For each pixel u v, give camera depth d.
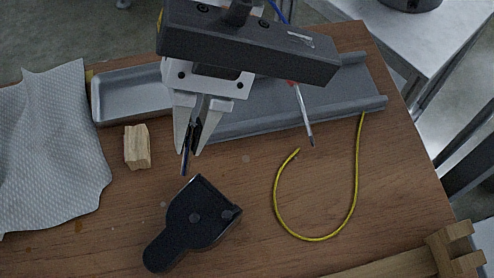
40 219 0.475
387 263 0.464
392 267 0.462
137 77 0.588
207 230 0.457
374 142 0.556
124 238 0.476
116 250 0.468
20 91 0.568
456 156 1.459
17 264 0.450
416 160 0.546
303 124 0.560
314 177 0.527
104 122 0.531
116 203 0.497
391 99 0.593
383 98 0.566
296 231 0.491
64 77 0.585
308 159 0.539
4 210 0.451
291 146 0.547
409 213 0.508
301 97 0.581
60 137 0.531
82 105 0.556
